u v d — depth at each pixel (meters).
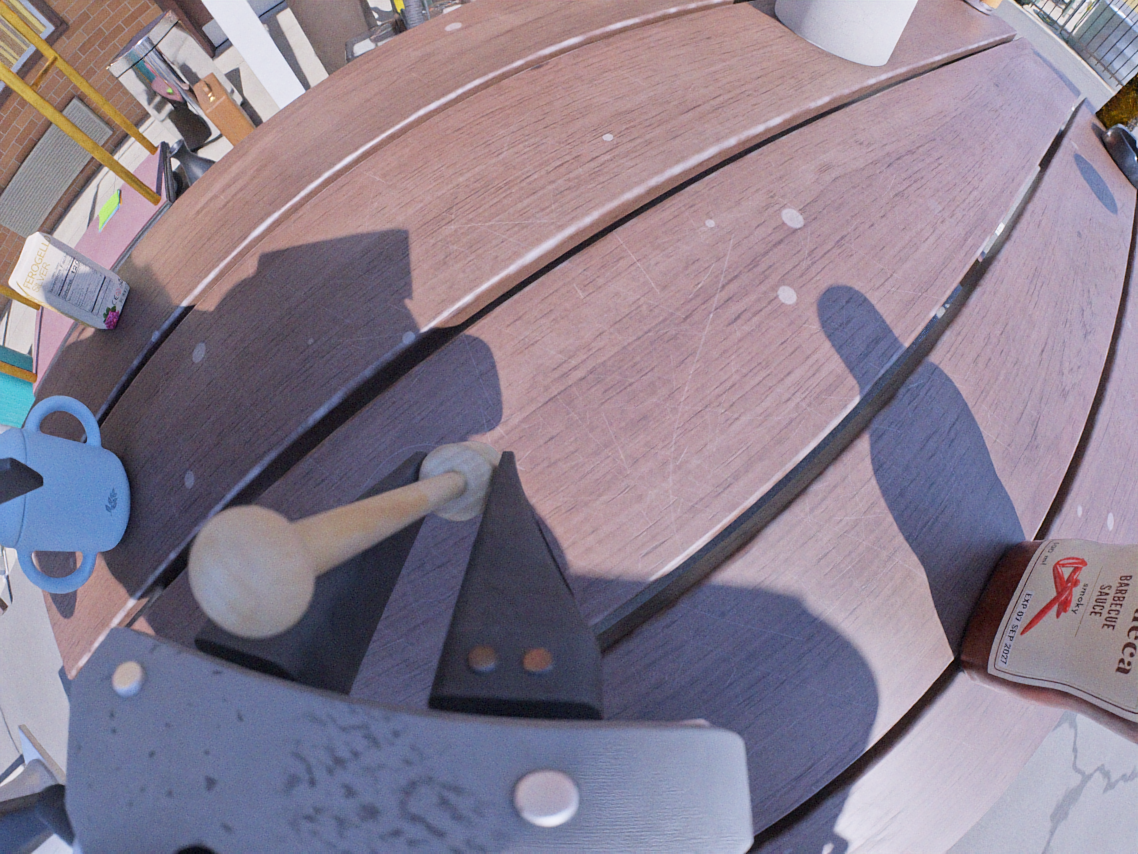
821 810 0.130
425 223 0.208
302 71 1.355
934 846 0.107
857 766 0.139
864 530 0.159
